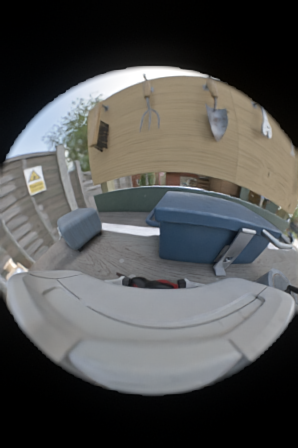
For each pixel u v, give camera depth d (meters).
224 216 0.066
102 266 0.133
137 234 0.222
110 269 0.130
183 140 0.150
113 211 0.407
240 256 0.093
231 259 0.089
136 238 0.208
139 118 0.110
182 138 0.146
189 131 0.120
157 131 0.145
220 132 0.072
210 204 0.101
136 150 0.207
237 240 0.068
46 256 0.120
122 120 0.114
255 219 0.061
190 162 0.196
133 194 0.322
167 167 0.231
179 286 0.090
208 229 0.088
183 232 0.101
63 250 0.158
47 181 0.292
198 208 0.080
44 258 0.110
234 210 0.086
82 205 1.056
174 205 0.088
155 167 0.240
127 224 0.274
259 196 1.953
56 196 0.469
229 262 0.093
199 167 0.197
